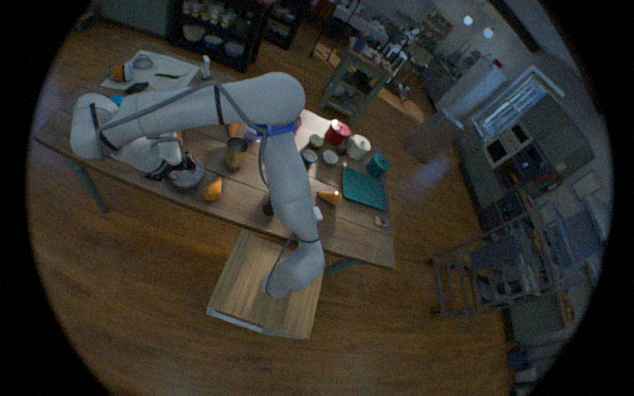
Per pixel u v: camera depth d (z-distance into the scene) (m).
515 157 3.103
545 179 2.571
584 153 2.143
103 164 0.675
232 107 0.319
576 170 2.408
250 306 0.706
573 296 1.933
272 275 0.655
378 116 3.698
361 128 3.205
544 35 2.594
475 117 4.869
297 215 0.458
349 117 3.219
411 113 4.576
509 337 2.252
